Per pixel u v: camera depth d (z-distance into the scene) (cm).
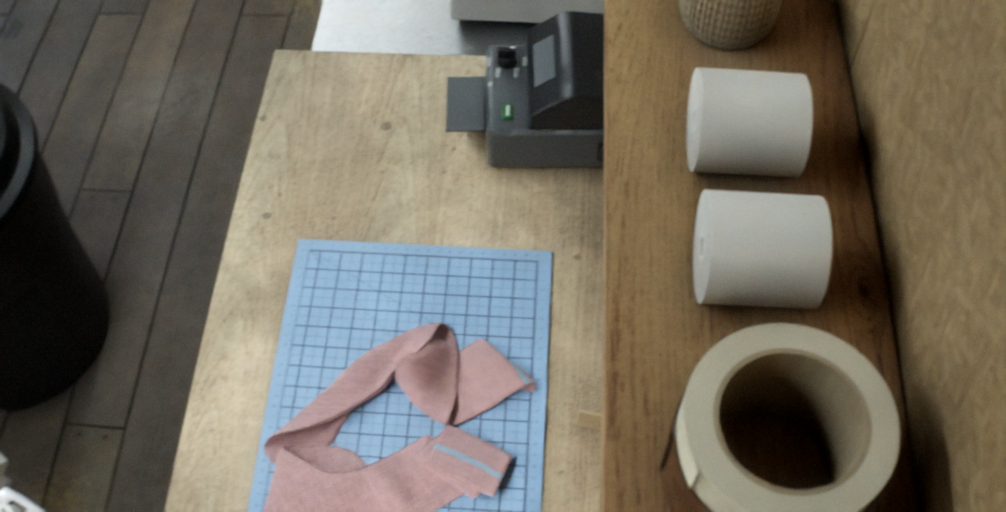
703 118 64.6
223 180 243.4
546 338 117.1
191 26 272.5
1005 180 48.1
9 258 176.8
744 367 53.9
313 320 118.3
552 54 124.4
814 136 71.6
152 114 255.2
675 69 75.0
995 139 49.4
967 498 50.2
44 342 198.3
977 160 51.6
